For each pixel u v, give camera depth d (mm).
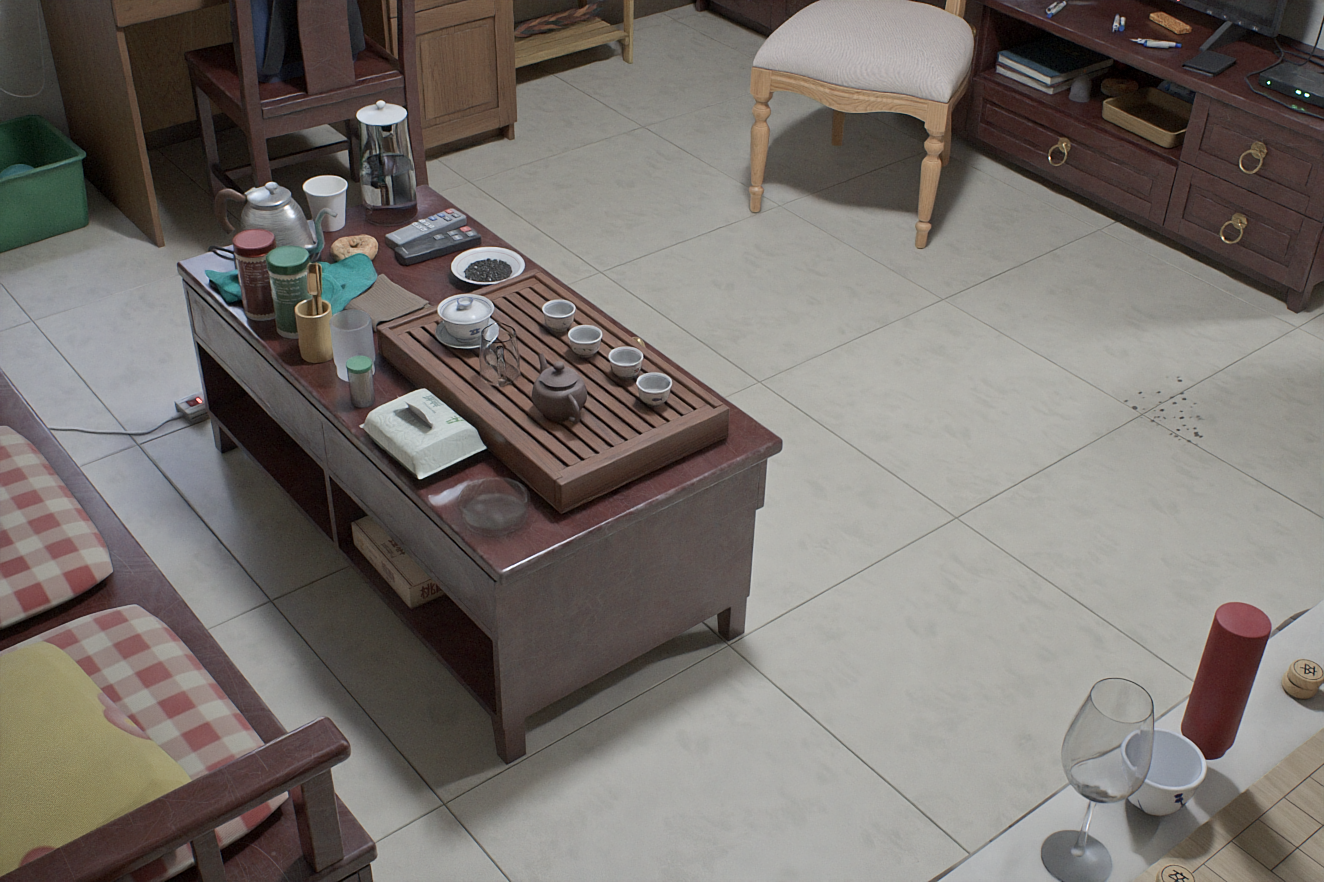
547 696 2526
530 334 2700
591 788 2517
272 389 2797
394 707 2649
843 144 4481
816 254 3956
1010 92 4227
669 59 4950
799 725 2641
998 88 4248
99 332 3571
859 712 2669
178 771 1842
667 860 2404
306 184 3070
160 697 2028
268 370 2777
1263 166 3685
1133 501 3166
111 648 2100
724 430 2543
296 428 2769
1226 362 3598
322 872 1863
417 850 2407
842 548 3021
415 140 3797
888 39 3809
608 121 4563
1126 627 2861
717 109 4652
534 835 2437
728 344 3602
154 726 1986
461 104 4250
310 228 3099
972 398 3450
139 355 3499
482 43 4197
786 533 3053
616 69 4874
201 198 4109
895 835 2456
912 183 4292
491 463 2491
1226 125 3729
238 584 2890
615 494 2435
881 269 3903
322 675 2706
